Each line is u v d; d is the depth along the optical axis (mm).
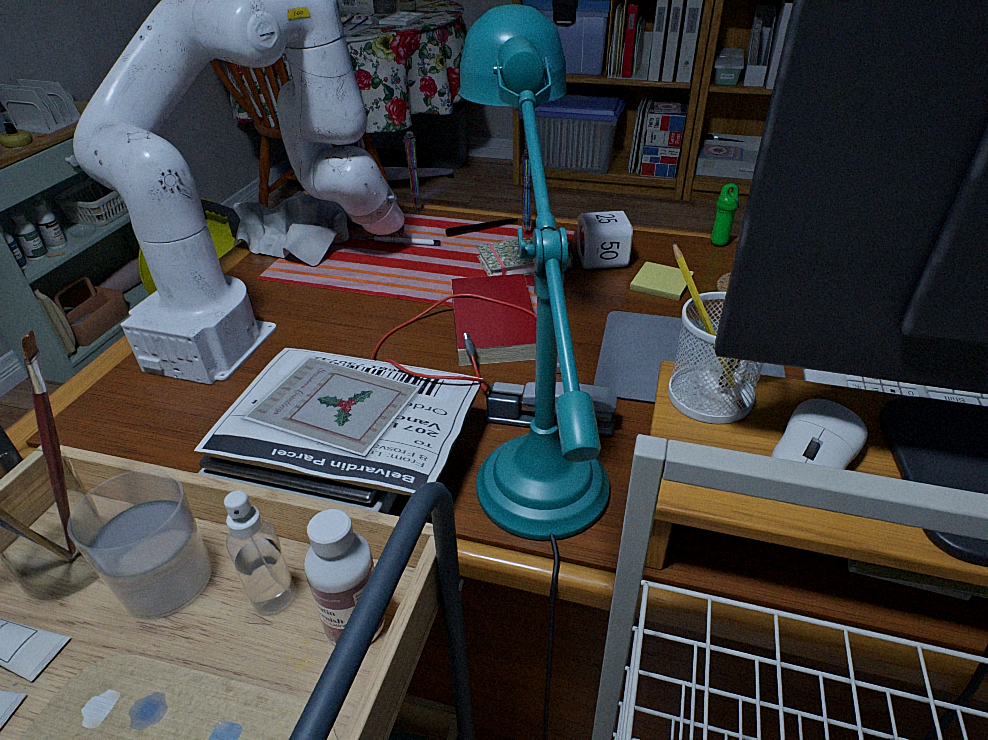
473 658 849
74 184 2125
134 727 498
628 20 2646
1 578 607
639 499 453
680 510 558
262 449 660
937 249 446
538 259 517
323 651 545
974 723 653
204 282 829
